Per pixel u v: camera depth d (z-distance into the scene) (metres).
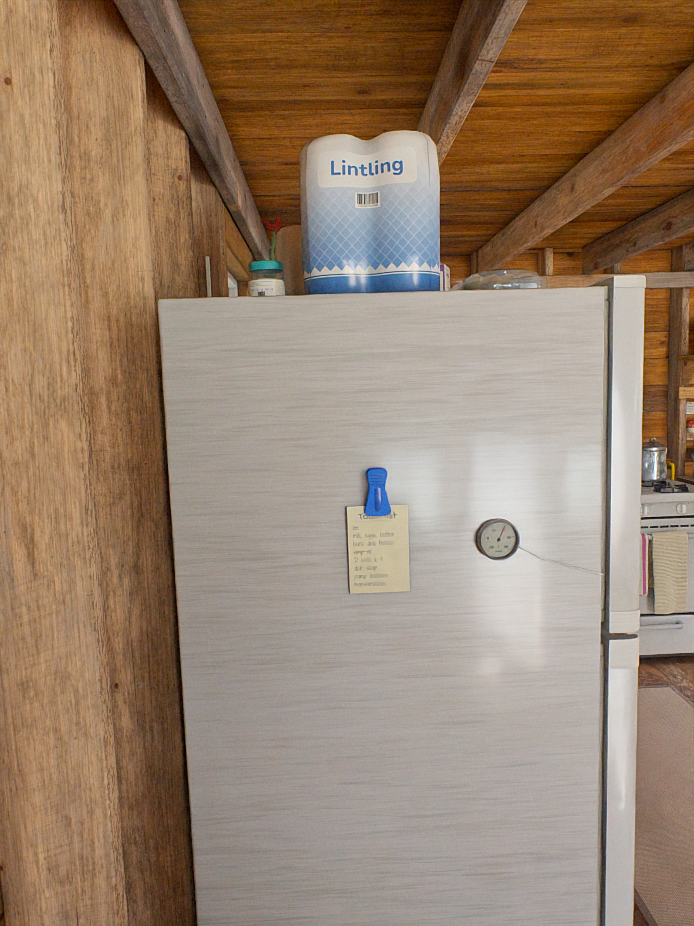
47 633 0.860
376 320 1.038
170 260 1.608
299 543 1.074
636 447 1.076
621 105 1.907
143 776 1.332
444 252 4.000
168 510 1.281
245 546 1.072
